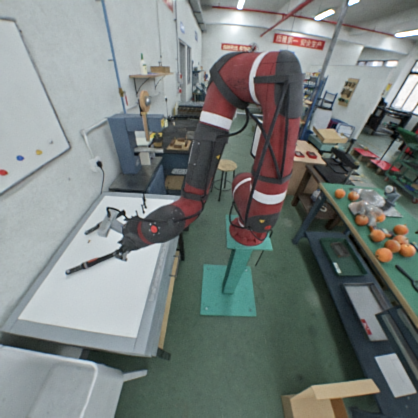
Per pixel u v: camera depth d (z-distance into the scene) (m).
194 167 0.481
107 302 0.643
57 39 0.693
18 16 0.521
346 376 1.023
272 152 0.343
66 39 0.740
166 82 2.565
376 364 0.943
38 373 0.572
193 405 0.909
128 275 0.740
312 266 1.716
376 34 5.528
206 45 7.205
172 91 2.997
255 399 0.941
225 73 0.352
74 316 0.588
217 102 0.397
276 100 0.298
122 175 1.393
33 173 0.658
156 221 0.402
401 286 0.741
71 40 0.770
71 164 0.897
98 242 0.859
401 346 0.671
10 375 0.477
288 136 0.343
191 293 1.464
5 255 0.571
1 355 0.458
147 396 0.924
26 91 0.589
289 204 2.485
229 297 1.444
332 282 1.394
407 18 3.628
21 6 0.523
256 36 6.890
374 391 0.660
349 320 1.155
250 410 0.901
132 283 0.714
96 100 1.041
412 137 3.198
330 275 1.446
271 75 0.279
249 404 0.922
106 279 0.715
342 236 1.812
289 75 0.264
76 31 0.790
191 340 1.186
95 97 1.027
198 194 0.523
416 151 3.553
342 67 5.452
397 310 0.715
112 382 0.546
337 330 1.252
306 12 5.046
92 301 0.638
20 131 0.588
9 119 0.543
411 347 0.652
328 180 1.739
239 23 5.681
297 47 7.056
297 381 1.011
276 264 1.726
